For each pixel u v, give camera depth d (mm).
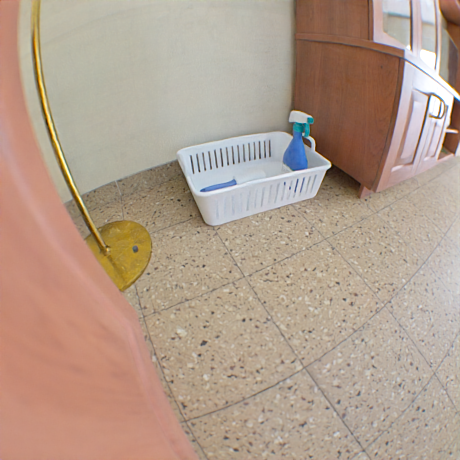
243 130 854
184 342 419
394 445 197
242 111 793
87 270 224
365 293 479
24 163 115
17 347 60
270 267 548
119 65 471
